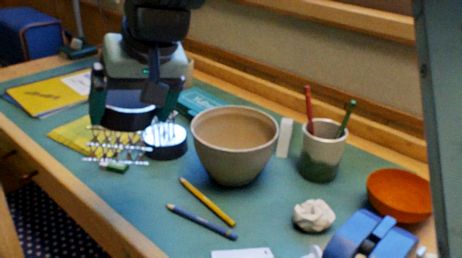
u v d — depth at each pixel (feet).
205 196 2.371
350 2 2.871
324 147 2.357
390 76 2.749
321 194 2.418
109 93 1.870
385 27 2.620
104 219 2.188
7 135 2.957
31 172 2.858
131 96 1.897
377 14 2.665
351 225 1.544
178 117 3.197
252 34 3.470
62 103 3.262
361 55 2.841
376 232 1.524
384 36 2.647
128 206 2.277
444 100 0.374
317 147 2.374
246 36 3.526
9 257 2.409
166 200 2.330
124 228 2.129
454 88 0.365
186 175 2.542
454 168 0.366
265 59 3.470
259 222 2.195
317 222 2.086
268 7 3.212
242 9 3.447
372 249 1.454
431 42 0.385
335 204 2.342
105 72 1.549
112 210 2.246
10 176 4.306
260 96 3.577
